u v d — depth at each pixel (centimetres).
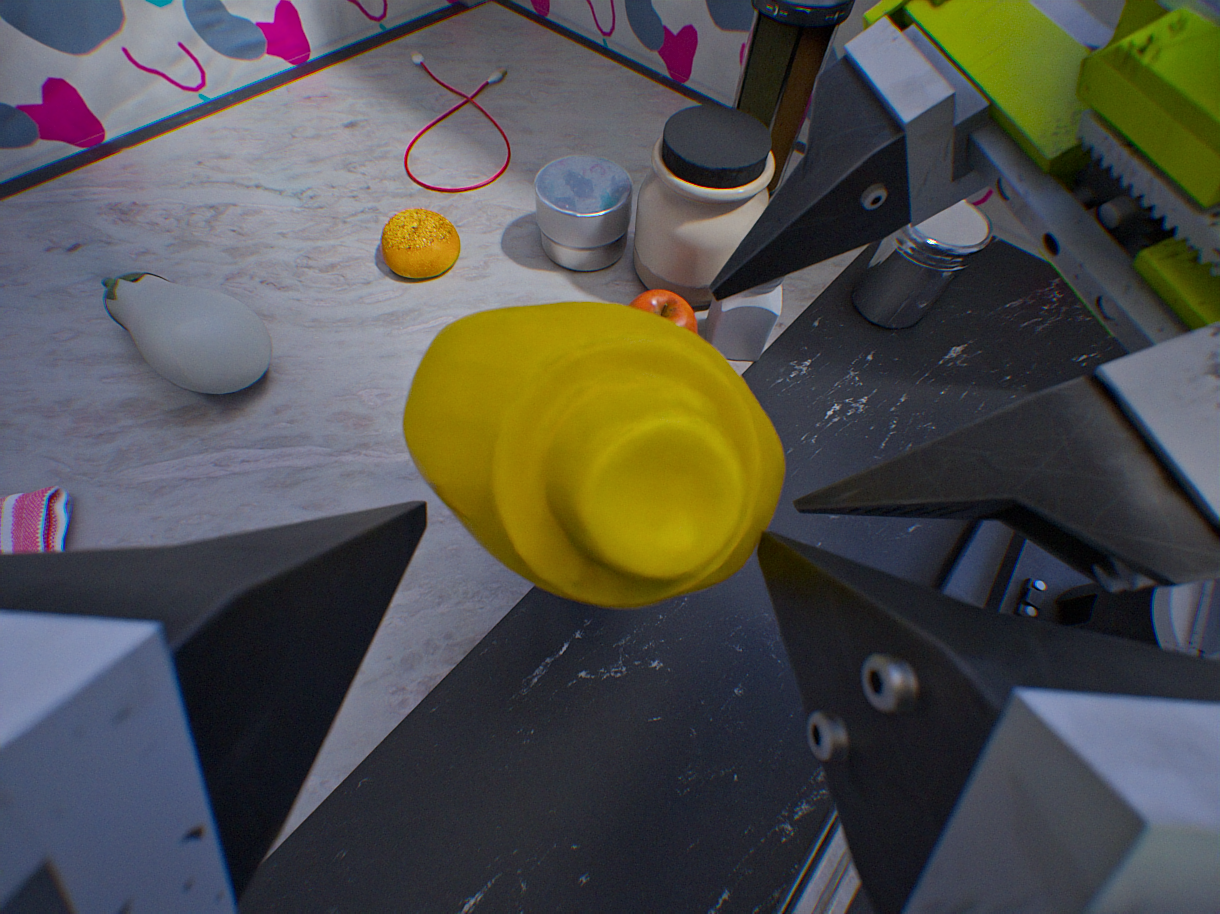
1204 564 7.4
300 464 35.8
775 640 31.1
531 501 6.7
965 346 43.0
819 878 24.0
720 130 35.2
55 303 42.4
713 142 34.5
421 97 59.1
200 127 55.0
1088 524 8.4
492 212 49.5
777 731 28.7
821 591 7.6
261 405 38.1
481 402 8.5
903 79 12.1
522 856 25.7
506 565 9.1
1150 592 23.1
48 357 39.7
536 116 57.8
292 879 25.0
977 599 30.0
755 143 34.6
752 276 15.4
